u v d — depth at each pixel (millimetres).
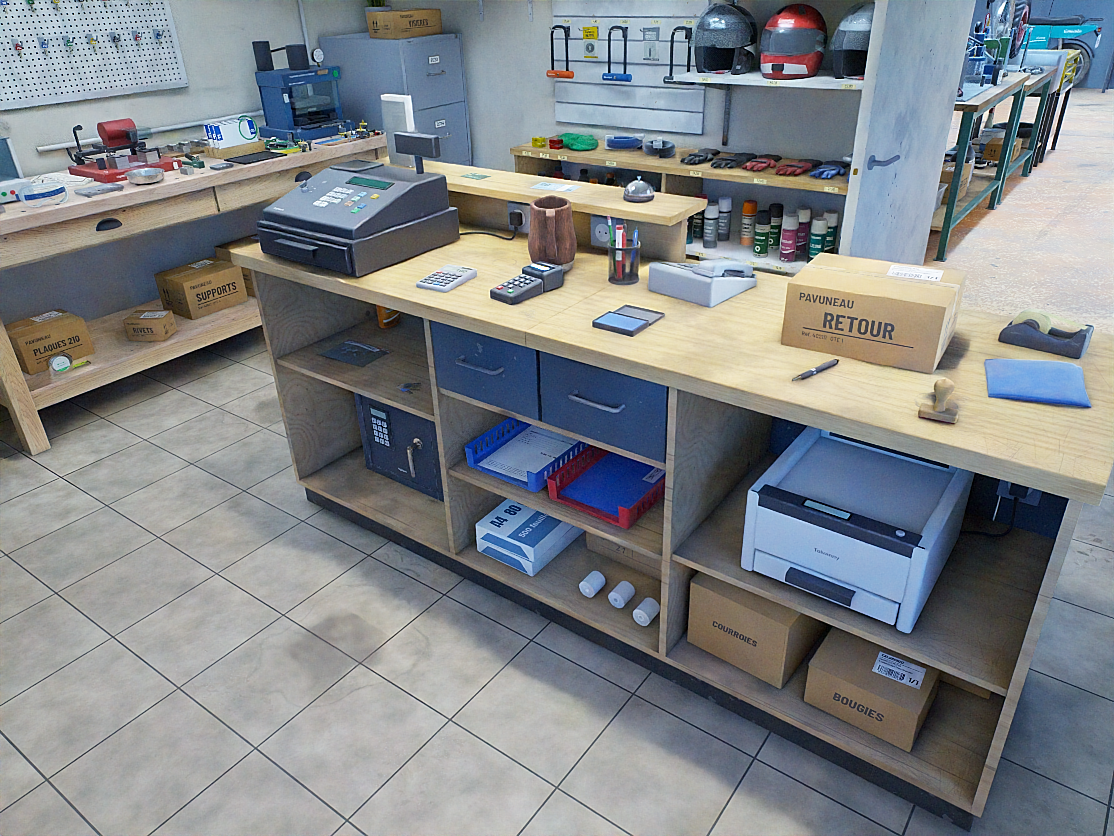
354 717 2070
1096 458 1324
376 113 4434
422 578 2529
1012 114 5546
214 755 1987
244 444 3285
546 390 1950
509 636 2299
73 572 2615
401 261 2326
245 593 2497
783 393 1552
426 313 2037
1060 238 5216
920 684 1825
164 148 3861
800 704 1936
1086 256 4904
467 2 4441
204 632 2356
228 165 3575
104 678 2217
